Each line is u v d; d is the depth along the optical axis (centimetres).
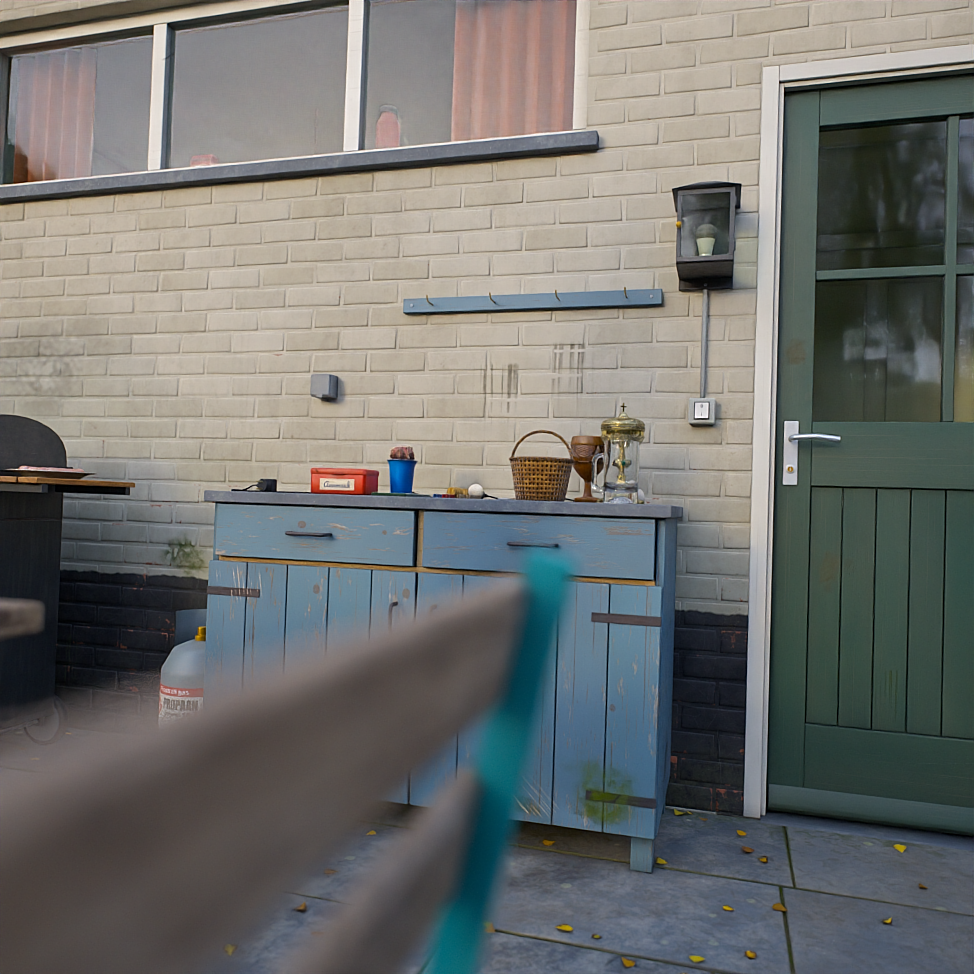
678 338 231.6
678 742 228.0
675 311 232.1
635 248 236.0
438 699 24.5
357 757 18.6
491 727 34.9
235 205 273.6
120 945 11.0
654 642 183.2
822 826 216.1
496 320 246.8
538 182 244.9
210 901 13.3
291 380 265.5
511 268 246.0
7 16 303.4
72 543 287.4
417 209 255.3
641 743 183.3
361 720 18.3
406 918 27.3
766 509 223.5
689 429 229.9
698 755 226.6
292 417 265.2
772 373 225.4
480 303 246.0
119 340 284.6
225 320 273.1
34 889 9.1
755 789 221.9
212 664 214.5
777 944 156.8
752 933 160.6
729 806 223.6
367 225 259.7
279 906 16.2
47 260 294.8
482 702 31.1
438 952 35.1
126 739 10.6
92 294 288.7
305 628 207.3
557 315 241.7
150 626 277.1
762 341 225.3
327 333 262.4
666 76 235.1
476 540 195.6
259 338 269.2
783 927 163.5
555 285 242.1
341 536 205.4
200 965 13.5
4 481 221.1
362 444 257.8
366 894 23.9
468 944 34.8
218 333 273.9
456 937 34.9
